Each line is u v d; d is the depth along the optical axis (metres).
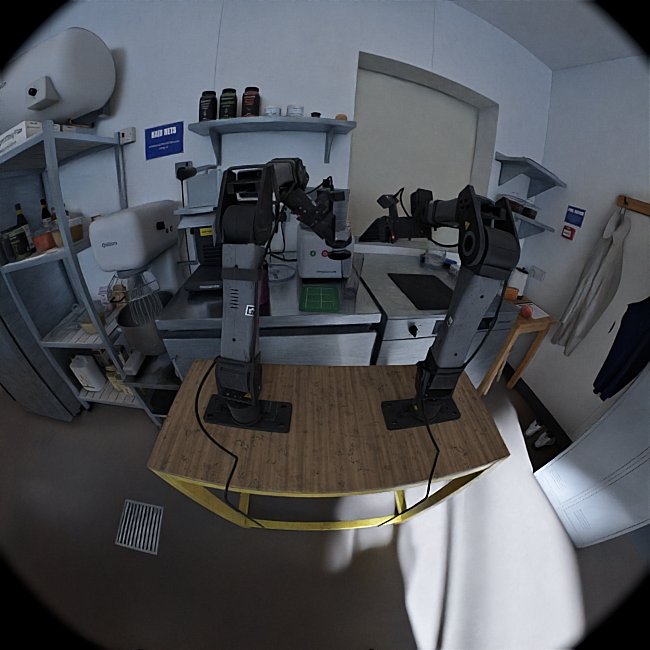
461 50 0.665
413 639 0.329
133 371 0.888
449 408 0.478
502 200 0.275
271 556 0.664
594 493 0.497
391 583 0.567
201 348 0.712
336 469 0.366
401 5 0.508
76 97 0.334
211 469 0.332
